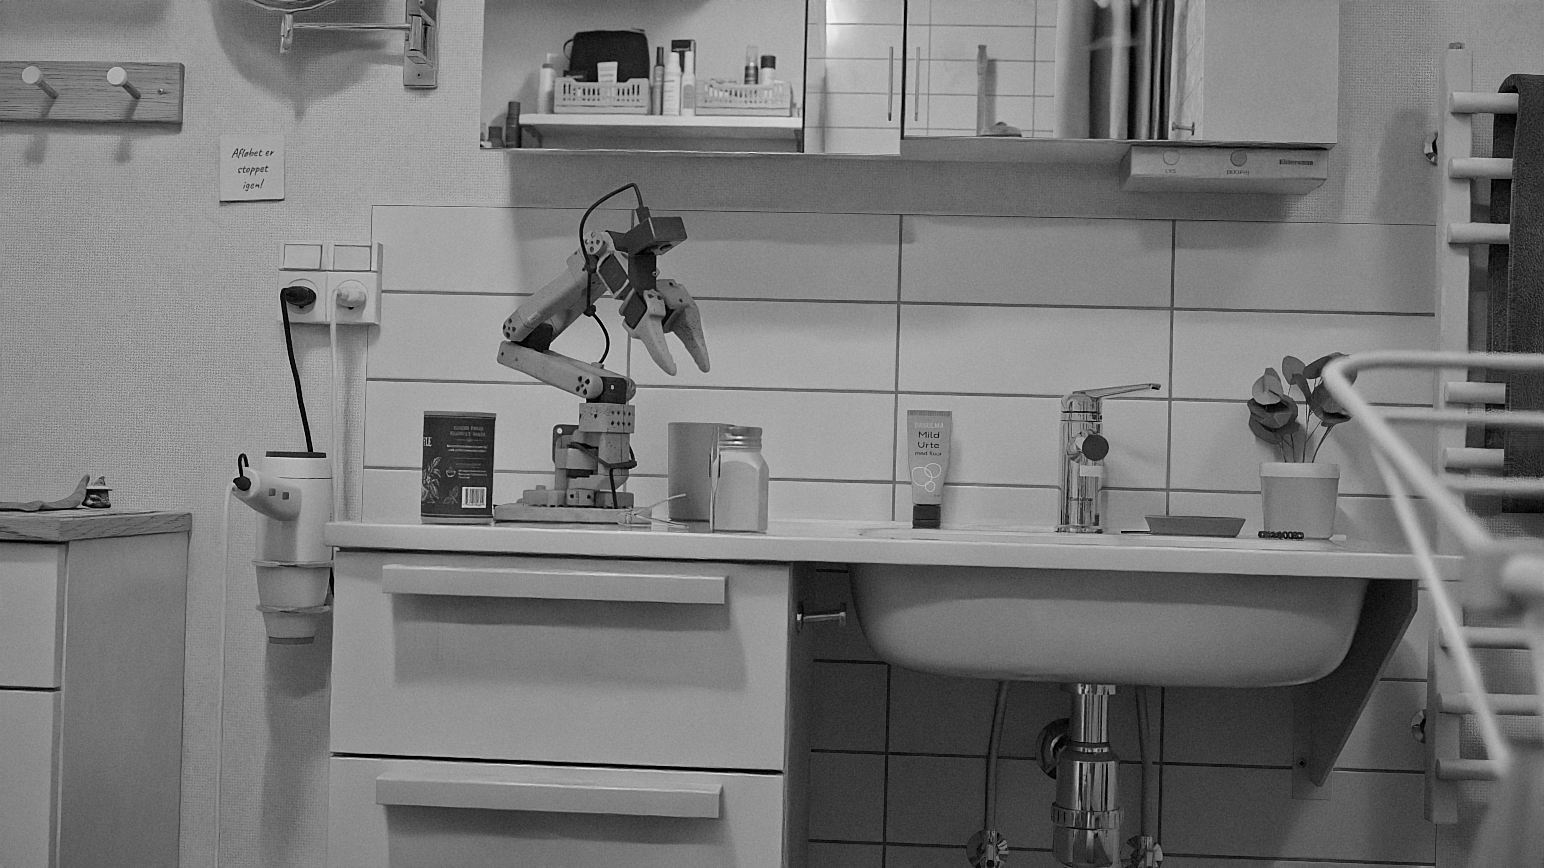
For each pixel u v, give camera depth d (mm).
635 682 1645
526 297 2129
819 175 2112
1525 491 543
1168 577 1635
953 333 2095
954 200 2101
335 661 1664
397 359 2138
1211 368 2075
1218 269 2076
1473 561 471
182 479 2155
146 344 2162
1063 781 1824
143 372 2161
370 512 2136
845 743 2093
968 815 2082
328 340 2147
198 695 2148
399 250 2141
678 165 2124
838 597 2097
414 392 2136
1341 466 2062
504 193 2137
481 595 1622
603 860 1644
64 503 2014
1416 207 2066
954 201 2101
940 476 2062
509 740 1652
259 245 2155
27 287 2173
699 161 2122
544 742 1650
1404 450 571
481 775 1650
